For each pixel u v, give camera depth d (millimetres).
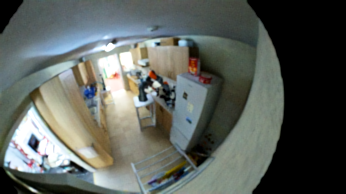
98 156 1545
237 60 604
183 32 956
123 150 2188
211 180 93
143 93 2147
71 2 97
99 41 960
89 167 1535
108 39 1007
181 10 256
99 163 1688
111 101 4434
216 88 912
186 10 243
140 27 658
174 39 1407
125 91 5101
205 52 1106
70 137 1122
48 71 1149
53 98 803
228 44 636
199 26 490
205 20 307
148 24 571
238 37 324
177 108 1504
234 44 538
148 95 2481
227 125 1017
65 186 123
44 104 772
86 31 413
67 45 533
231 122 928
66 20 180
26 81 567
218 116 1213
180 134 1607
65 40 394
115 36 913
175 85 2273
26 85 567
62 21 170
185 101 1253
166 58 1763
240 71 615
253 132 55
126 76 4763
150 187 1286
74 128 1084
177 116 1568
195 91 1006
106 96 4883
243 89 635
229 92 906
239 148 86
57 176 130
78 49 975
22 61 197
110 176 1588
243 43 382
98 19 298
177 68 1573
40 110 769
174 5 216
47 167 1494
